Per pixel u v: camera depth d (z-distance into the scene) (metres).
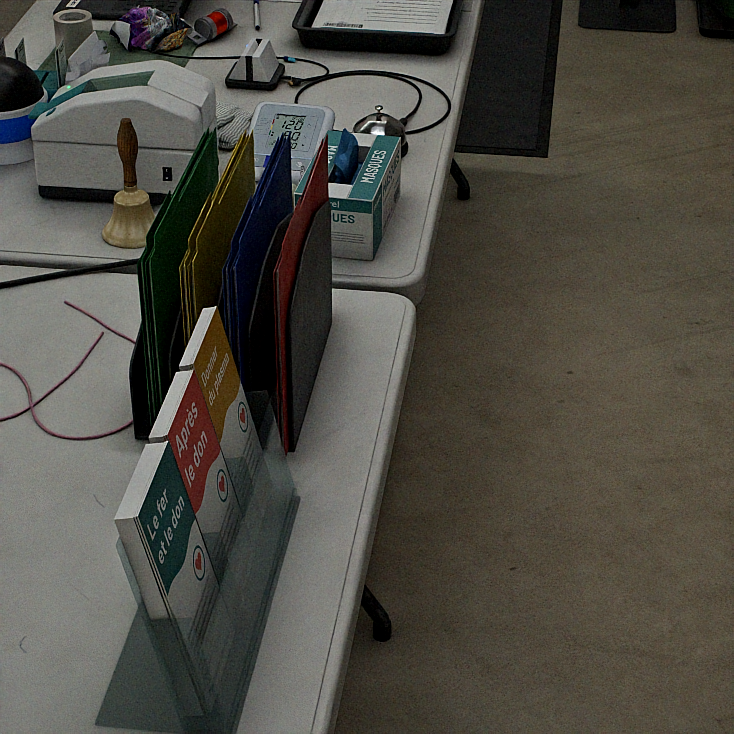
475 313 3.338
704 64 4.425
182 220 1.682
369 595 2.485
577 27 4.647
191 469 1.381
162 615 1.295
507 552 2.702
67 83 2.252
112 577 1.526
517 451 2.939
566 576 2.652
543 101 4.212
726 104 4.206
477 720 2.383
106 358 1.840
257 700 1.392
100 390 1.786
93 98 2.086
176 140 2.086
